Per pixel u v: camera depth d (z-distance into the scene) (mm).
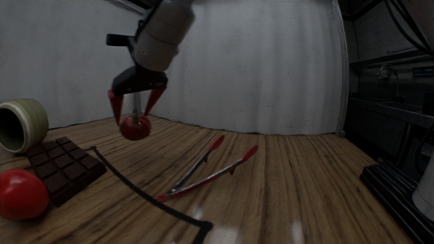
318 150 355
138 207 136
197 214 155
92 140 305
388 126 378
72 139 246
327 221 86
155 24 154
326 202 131
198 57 695
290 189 208
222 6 647
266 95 587
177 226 118
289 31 544
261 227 120
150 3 1758
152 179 234
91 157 188
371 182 103
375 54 927
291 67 545
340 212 90
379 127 473
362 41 1192
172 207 162
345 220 68
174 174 275
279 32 565
